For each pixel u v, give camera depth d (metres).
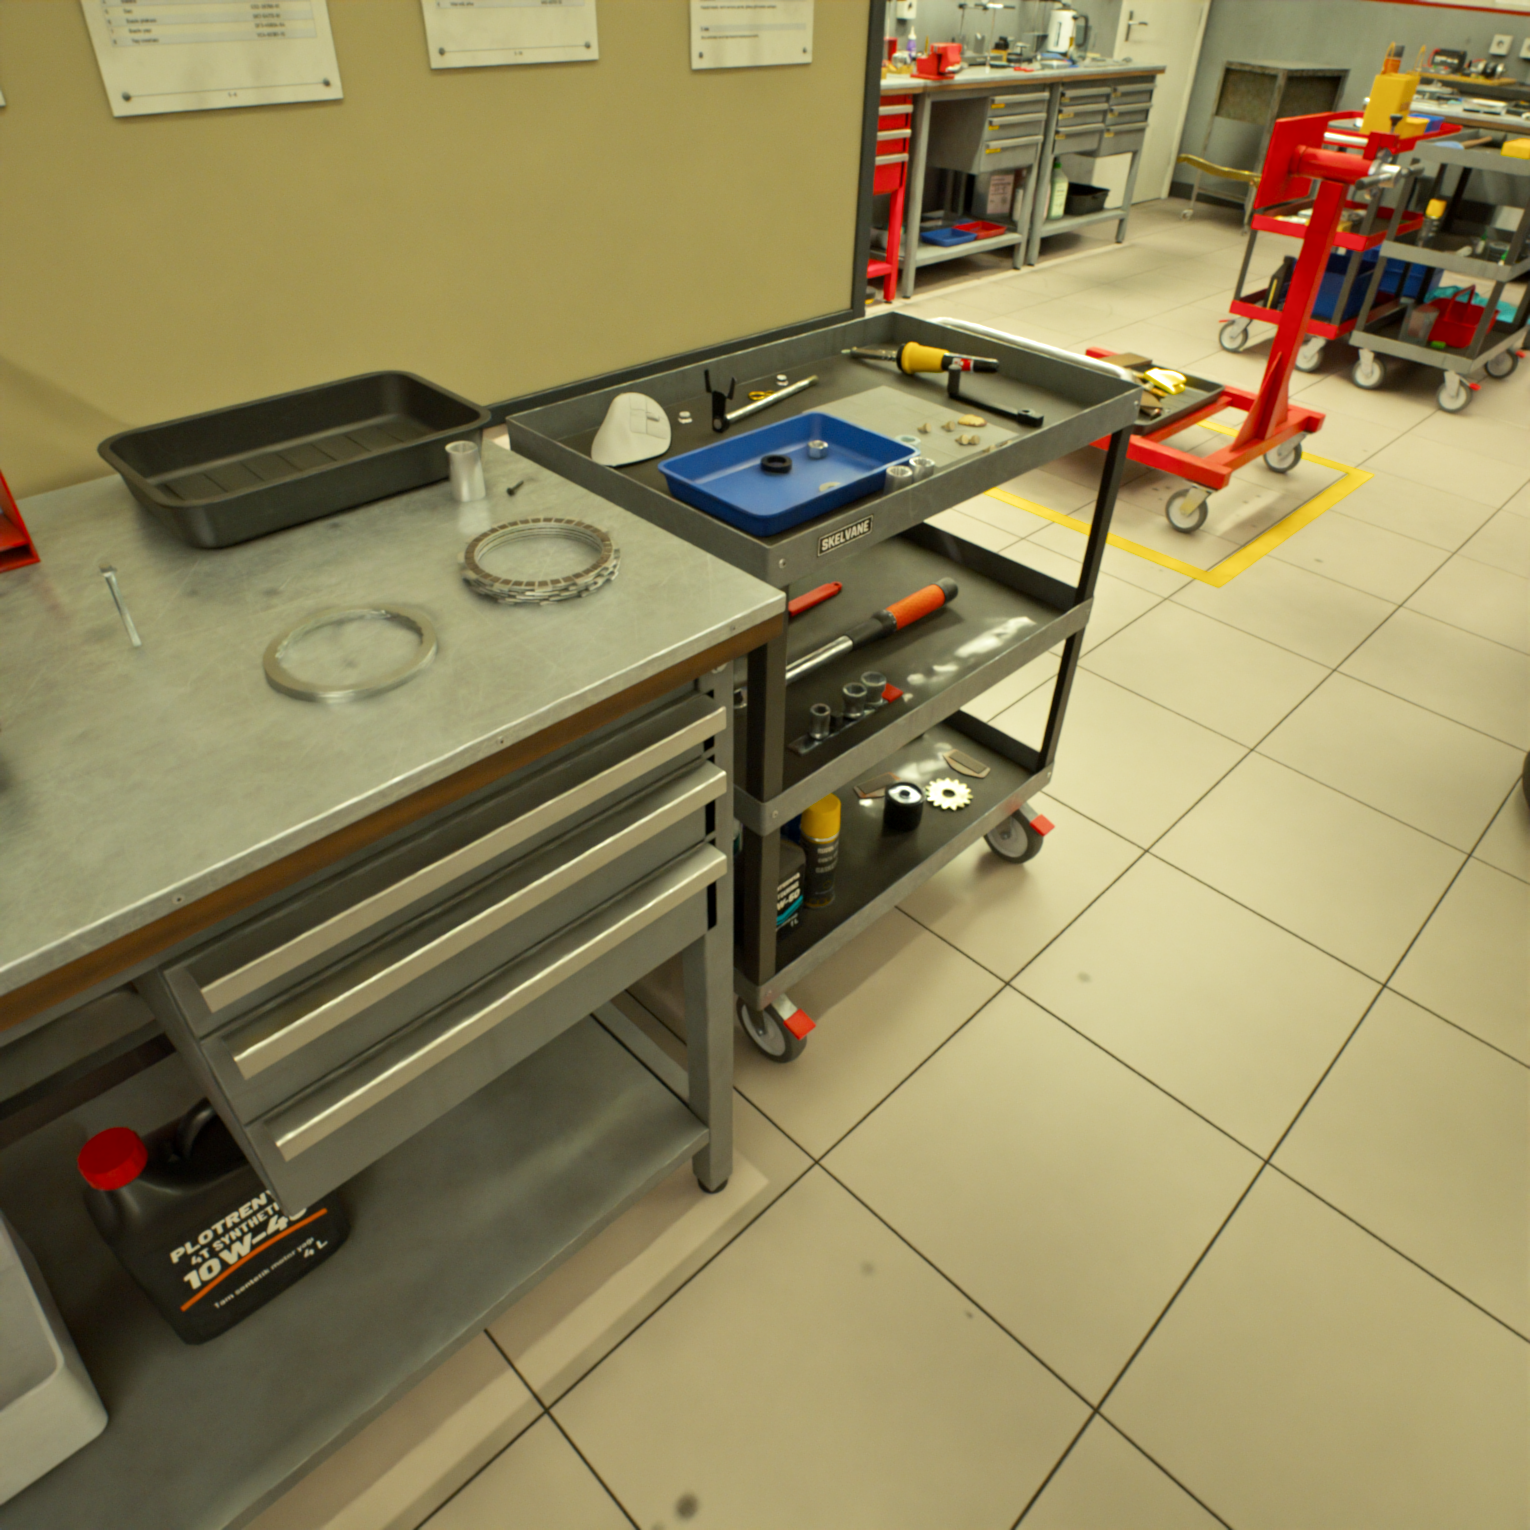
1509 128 4.016
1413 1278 1.326
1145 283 5.268
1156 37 6.252
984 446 1.340
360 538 0.908
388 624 0.800
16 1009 0.545
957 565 1.773
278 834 0.615
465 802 0.756
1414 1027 1.647
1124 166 6.634
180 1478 0.967
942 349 1.621
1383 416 3.866
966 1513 1.112
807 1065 1.562
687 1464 1.142
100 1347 1.056
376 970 0.734
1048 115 5.039
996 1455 1.158
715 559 0.898
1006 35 5.318
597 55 1.165
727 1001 1.167
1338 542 3.011
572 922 0.905
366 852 0.711
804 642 1.566
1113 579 2.783
